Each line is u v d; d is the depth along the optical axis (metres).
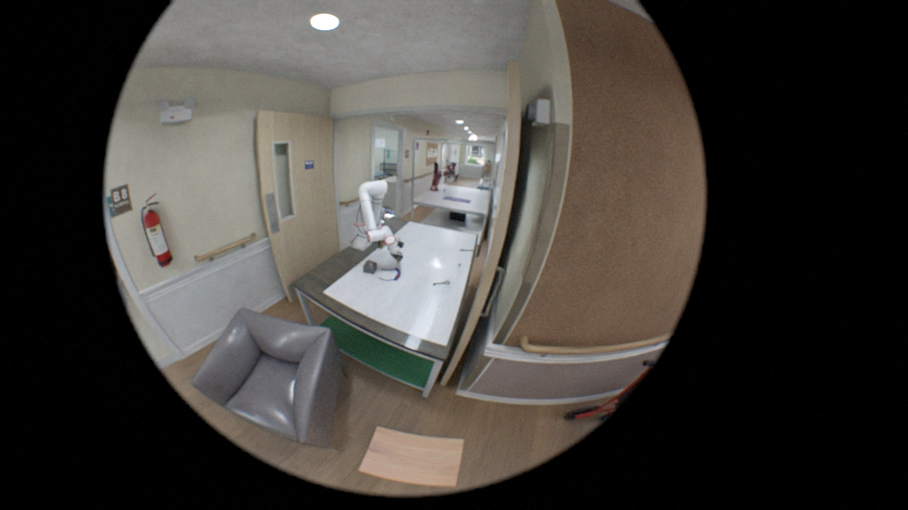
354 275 1.299
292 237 1.759
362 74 1.637
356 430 0.573
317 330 0.831
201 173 0.931
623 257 0.380
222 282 1.098
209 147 0.964
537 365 0.598
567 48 0.357
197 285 0.851
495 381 0.733
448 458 0.352
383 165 9.294
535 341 0.596
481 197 3.642
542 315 0.571
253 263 1.439
